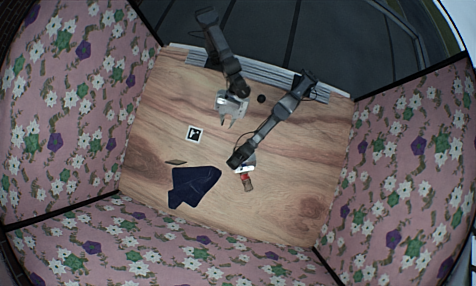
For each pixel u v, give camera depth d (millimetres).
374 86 1850
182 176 993
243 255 768
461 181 161
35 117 316
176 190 983
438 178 302
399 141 566
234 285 532
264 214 987
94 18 425
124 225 679
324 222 978
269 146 1002
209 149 1001
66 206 529
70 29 336
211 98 1012
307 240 979
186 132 1005
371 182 692
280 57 1859
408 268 266
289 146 1002
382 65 1864
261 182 994
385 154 644
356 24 1888
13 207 151
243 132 1005
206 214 987
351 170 889
